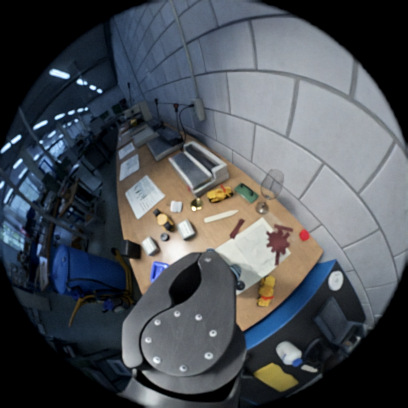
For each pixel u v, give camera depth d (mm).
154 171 838
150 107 1754
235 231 508
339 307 157
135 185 795
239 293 376
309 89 148
